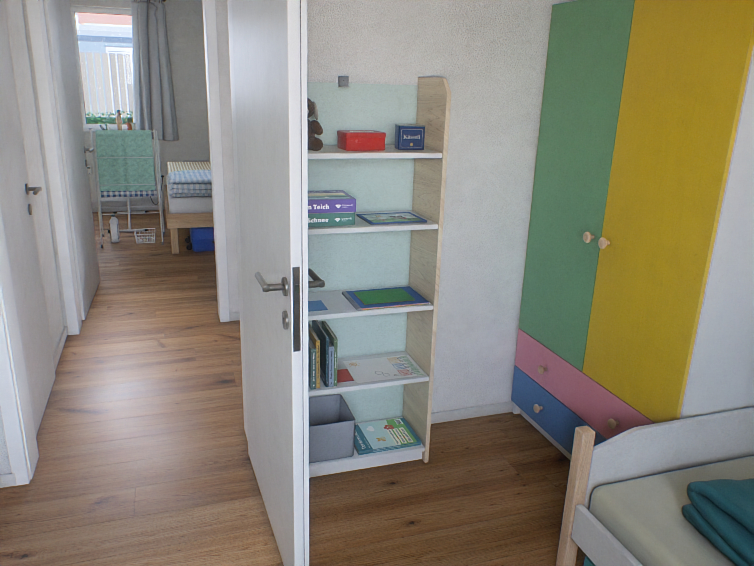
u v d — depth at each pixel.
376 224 2.353
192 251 5.850
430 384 2.605
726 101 1.822
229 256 4.099
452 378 3.002
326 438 2.548
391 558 2.167
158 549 2.174
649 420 2.213
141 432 2.878
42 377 3.031
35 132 3.453
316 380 2.463
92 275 4.573
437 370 2.961
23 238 2.846
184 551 2.168
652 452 2.022
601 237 2.388
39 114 3.523
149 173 5.970
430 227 2.398
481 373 3.047
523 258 2.926
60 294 3.842
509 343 3.046
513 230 2.864
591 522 1.907
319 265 2.594
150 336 3.931
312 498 2.463
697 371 2.058
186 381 3.369
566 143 2.552
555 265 2.684
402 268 2.718
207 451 2.749
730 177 1.858
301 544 1.913
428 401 2.628
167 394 3.226
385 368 2.651
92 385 3.294
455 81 2.567
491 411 3.118
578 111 2.465
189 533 2.254
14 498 2.408
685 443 2.059
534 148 2.773
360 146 2.292
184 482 2.535
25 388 2.529
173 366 3.537
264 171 1.869
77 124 4.331
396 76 2.485
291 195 1.583
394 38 2.438
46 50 3.502
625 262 2.272
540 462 2.747
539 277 2.807
